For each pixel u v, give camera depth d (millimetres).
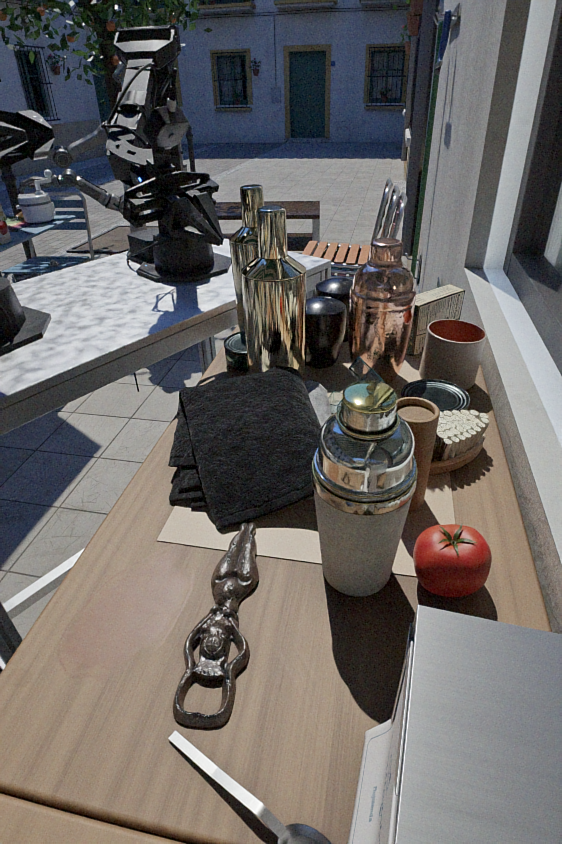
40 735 330
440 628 228
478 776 177
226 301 943
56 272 1129
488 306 881
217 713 336
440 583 394
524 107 890
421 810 169
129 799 299
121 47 803
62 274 1114
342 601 417
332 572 413
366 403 321
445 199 1556
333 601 417
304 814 291
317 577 438
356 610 410
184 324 873
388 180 2646
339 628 396
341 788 303
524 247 979
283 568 447
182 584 434
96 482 1956
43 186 2611
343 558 388
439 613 235
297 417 536
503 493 522
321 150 12510
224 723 336
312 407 563
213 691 355
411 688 205
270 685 359
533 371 679
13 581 1560
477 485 534
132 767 314
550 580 426
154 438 2197
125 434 2227
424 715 196
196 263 1074
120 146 694
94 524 1765
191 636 383
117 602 419
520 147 926
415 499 492
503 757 182
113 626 400
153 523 497
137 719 339
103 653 380
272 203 4365
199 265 1081
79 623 403
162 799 299
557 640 221
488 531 478
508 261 1009
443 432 544
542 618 398
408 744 187
